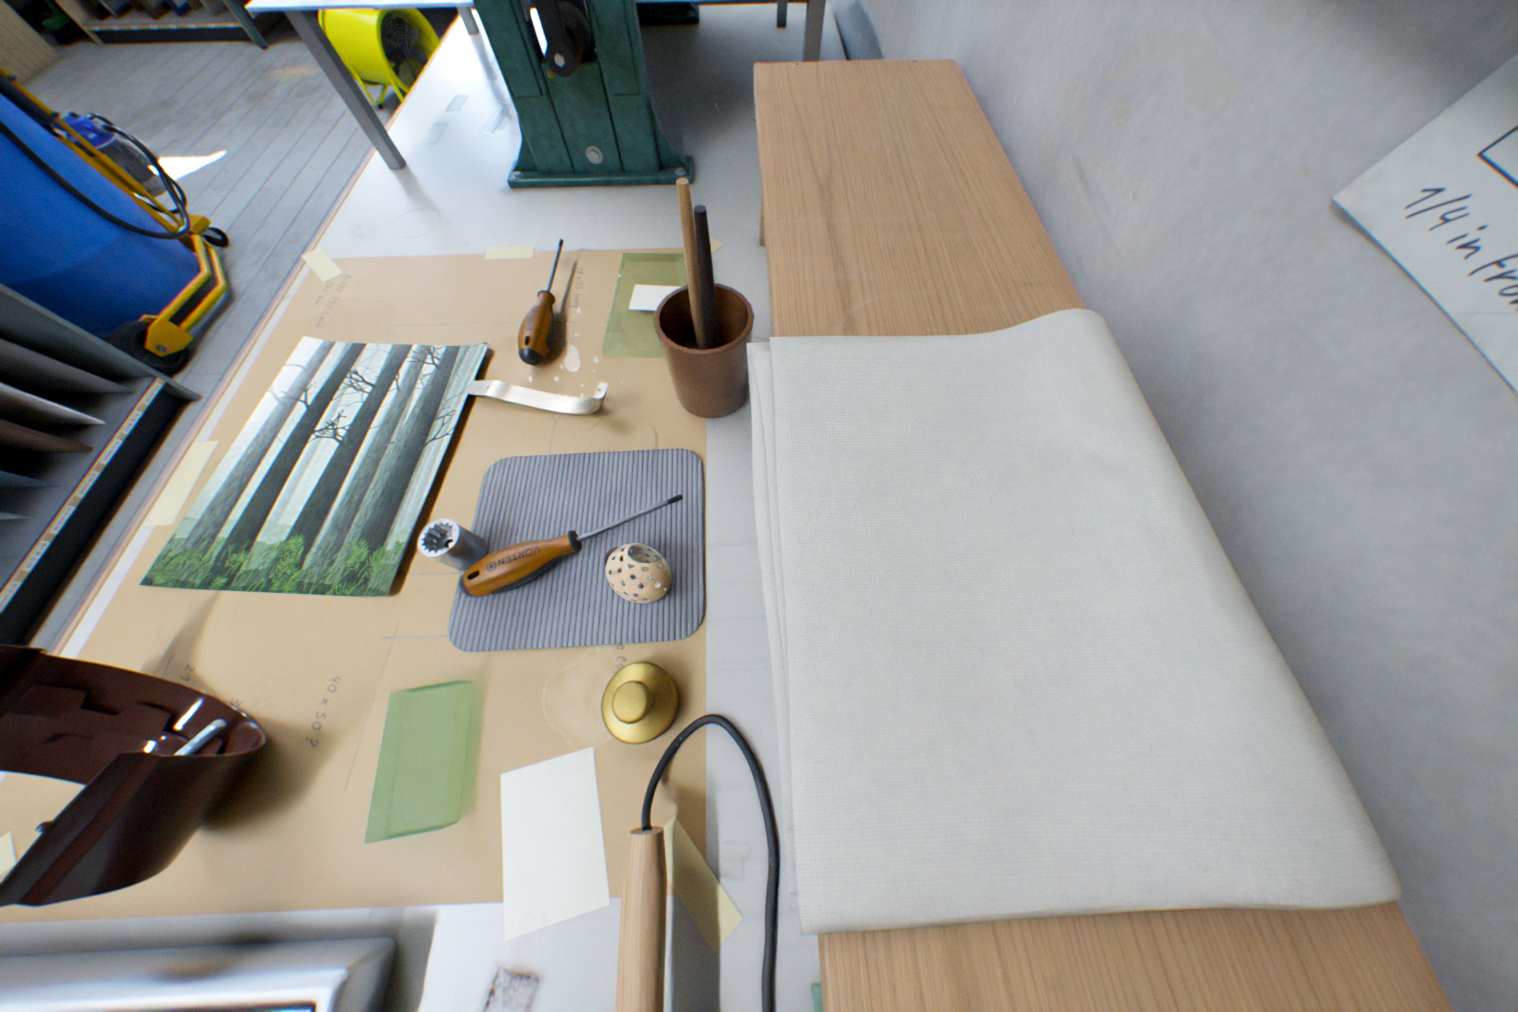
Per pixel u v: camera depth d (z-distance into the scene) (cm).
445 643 34.8
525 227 58.3
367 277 54.1
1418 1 14.1
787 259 28.6
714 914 27.4
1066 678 16.8
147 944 27.1
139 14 289.6
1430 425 14.1
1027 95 32.8
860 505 19.8
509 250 56.0
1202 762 14.7
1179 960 13.7
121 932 27.4
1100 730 15.8
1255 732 14.8
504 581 34.1
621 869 28.5
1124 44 24.6
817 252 28.9
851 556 18.7
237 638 35.2
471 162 65.3
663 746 31.5
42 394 144.2
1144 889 14.0
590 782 30.6
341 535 38.9
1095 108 26.7
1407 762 14.8
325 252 56.4
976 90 39.5
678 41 82.8
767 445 21.6
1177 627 16.6
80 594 127.7
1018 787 15.2
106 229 146.7
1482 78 12.9
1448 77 13.5
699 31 84.6
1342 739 16.3
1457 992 13.8
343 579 37.2
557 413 44.7
